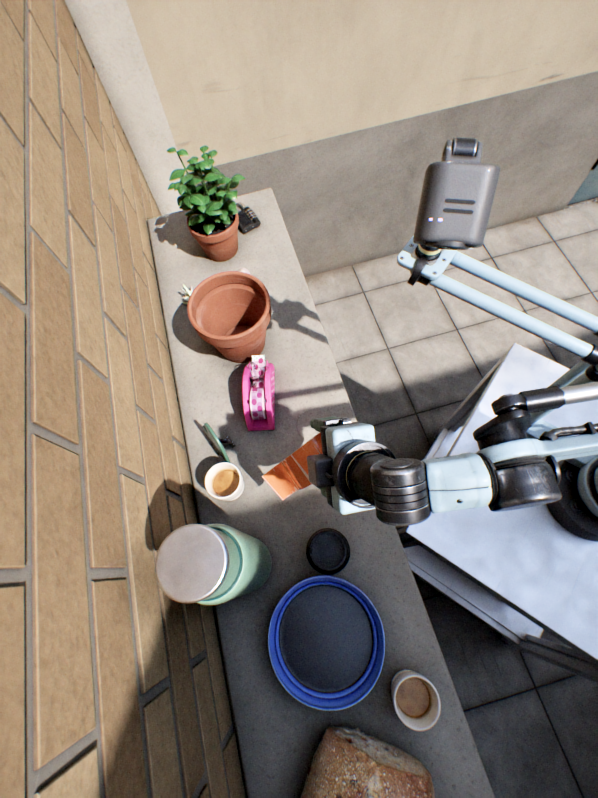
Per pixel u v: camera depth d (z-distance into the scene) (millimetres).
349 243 1644
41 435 328
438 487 324
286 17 923
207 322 782
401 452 1426
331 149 1249
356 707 590
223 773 505
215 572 374
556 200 1750
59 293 424
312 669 609
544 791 1047
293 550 681
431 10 988
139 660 380
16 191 393
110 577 372
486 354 1556
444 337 1598
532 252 1734
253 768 570
